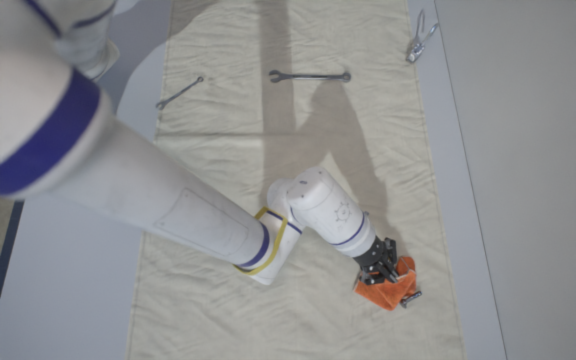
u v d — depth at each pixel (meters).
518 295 0.647
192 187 0.353
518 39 0.639
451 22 0.893
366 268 0.606
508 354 0.678
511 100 0.660
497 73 0.703
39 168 0.207
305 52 0.922
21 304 0.700
